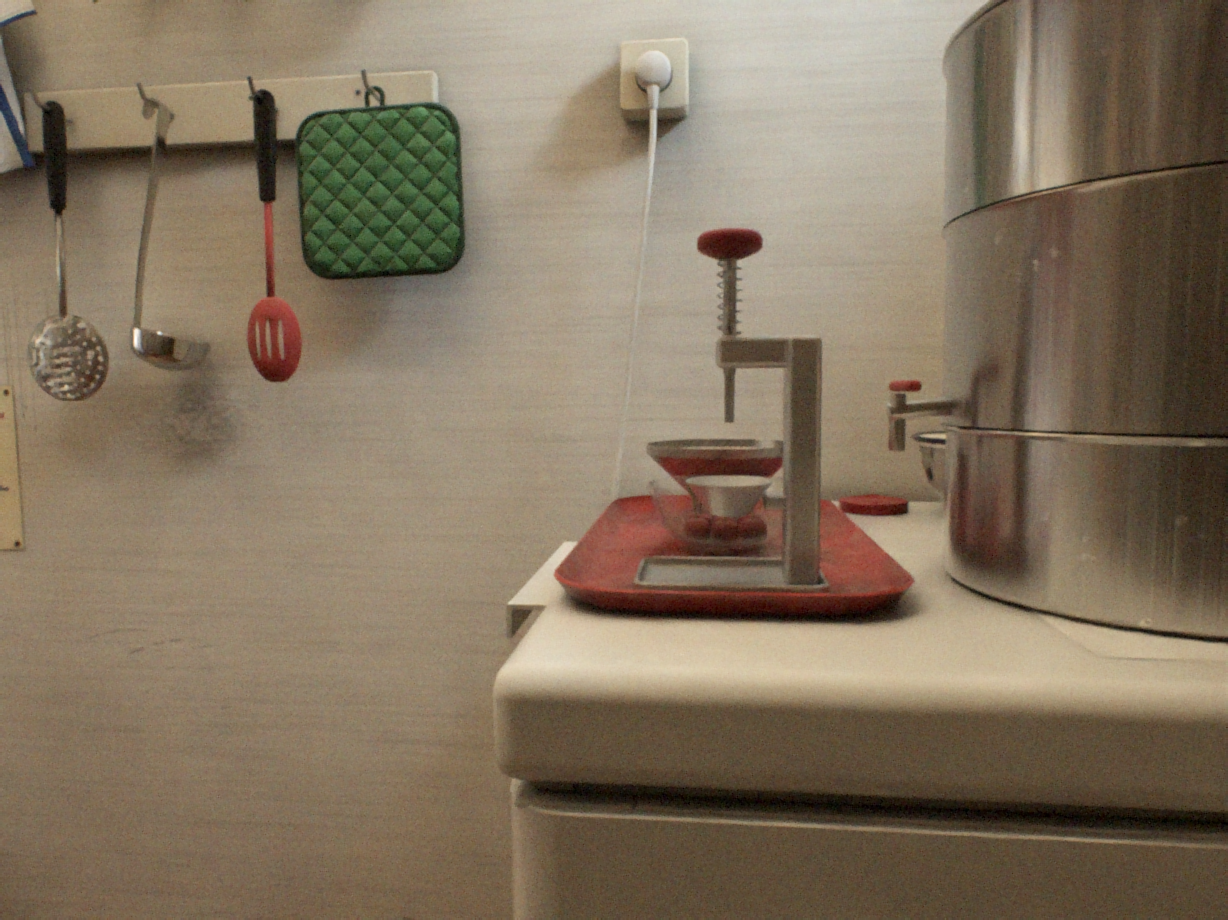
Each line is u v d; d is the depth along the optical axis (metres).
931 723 0.348
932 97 0.888
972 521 0.490
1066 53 0.412
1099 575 0.420
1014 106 0.439
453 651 1.006
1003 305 0.454
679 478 0.724
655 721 0.362
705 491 0.472
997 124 0.451
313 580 1.019
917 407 0.510
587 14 0.922
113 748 1.071
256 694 1.042
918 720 0.349
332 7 0.953
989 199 0.458
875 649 0.392
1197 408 0.387
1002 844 0.349
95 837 1.086
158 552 1.039
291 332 0.941
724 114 0.914
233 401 1.010
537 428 0.970
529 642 0.411
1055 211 0.423
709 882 0.365
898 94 0.892
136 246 1.007
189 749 1.059
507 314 0.962
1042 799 0.348
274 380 0.954
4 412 1.046
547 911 0.377
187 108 0.968
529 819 0.378
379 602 1.012
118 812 1.079
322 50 0.959
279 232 0.984
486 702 1.007
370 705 1.025
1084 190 0.410
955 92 0.494
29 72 1.003
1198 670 0.359
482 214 0.955
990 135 0.456
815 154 0.907
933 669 0.364
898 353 0.916
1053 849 0.347
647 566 0.528
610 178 0.935
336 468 1.002
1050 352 0.429
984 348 0.469
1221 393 0.383
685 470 0.705
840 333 0.921
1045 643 0.399
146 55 0.984
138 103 0.974
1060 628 0.421
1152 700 0.340
